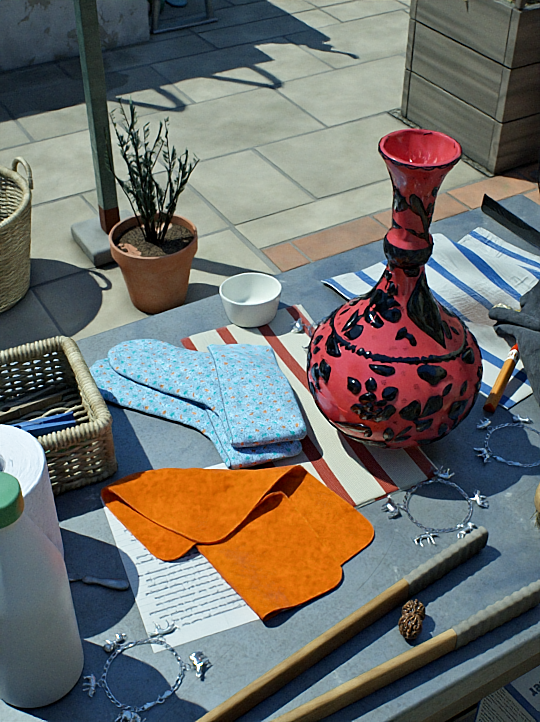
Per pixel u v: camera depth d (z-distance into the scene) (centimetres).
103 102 246.3
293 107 345.3
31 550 65.0
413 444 89.0
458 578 82.3
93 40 235.8
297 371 103.2
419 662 74.5
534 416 98.1
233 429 91.7
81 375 92.2
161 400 98.7
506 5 279.0
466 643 76.6
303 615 79.4
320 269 118.5
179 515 86.3
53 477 89.8
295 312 111.3
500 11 281.6
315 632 78.1
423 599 80.6
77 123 334.8
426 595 80.9
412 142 80.8
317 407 91.7
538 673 120.7
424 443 88.9
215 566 82.2
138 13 384.5
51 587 66.7
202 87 358.3
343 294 113.3
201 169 309.3
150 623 78.7
